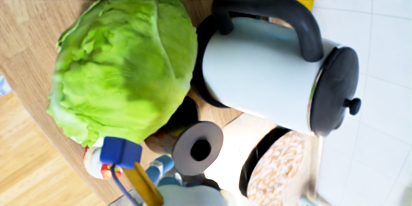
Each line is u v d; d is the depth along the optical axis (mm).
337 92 236
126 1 181
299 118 252
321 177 832
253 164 593
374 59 443
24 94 251
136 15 176
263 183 654
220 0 264
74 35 183
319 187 875
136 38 172
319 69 223
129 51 170
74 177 1239
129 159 140
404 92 415
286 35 271
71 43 182
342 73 230
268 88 269
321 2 480
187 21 213
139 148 151
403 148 474
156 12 178
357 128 579
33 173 1086
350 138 618
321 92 222
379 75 451
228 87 325
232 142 511
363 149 593
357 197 704
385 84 448
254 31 300
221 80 330
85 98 171
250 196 602
